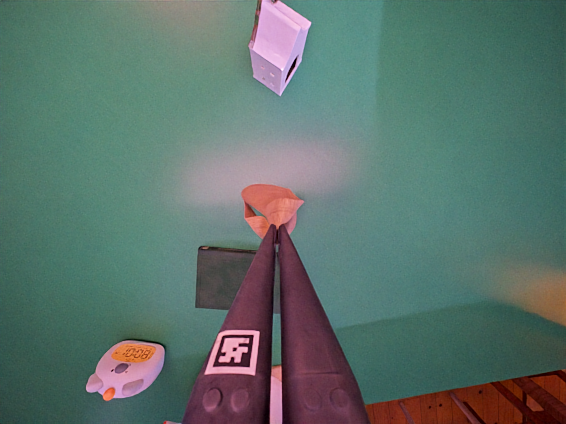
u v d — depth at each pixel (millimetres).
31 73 410
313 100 434
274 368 520
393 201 473
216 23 407
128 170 444
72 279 477
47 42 403
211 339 512
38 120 424
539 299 523
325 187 463
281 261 116
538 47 432
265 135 442
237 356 60
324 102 436
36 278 474
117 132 432
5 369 507
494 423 1551
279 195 250
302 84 429
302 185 461
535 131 459
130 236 466
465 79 437
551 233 497
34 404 524
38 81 413
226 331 68
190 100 427
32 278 474
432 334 529
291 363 60
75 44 405
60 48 405
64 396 524
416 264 498
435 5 414
